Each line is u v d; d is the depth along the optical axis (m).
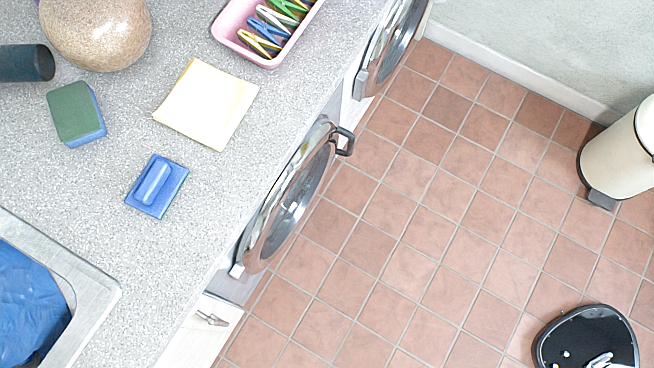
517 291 1.621
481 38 1.778
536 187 1.736
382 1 0.874
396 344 1.563
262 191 0.764
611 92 1.670
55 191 0.753
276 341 1.556
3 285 0.864
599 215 1.709
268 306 1.590
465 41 1.816
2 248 0.867
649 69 1.507
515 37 1.686
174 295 0.708
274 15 0.830
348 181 1.729
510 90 1.855
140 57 0.829
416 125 1.801
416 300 1.605
